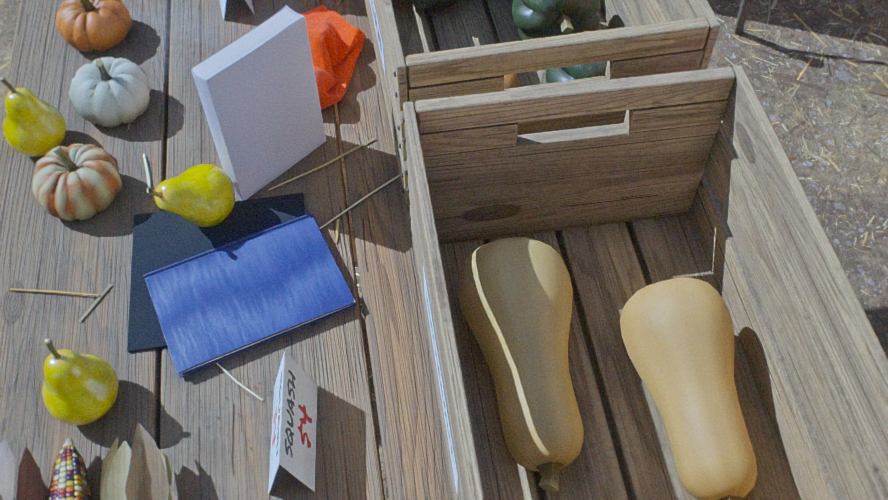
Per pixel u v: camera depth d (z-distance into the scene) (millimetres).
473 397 852
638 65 879
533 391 774
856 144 2269
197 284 927
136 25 1192
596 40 844
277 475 820
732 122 838
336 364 888
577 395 853
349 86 1120
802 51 2476
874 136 2285
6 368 886
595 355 881
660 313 794
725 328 796
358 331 910
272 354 895
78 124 1084
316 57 1088
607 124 942
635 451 819
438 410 858
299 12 1205
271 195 1016
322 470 823
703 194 934
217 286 925
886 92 2375
